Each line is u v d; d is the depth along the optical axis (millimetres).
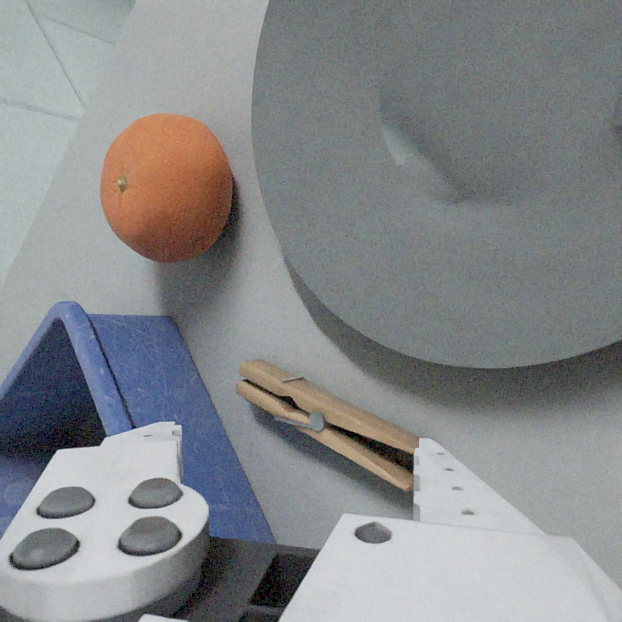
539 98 139
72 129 629
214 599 59
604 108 130
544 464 143
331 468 186
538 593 53
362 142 169
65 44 745
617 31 128
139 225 189
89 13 855
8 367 332
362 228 166
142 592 52
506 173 144
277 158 179
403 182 163
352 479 180
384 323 156
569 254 130
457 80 152
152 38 235
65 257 286
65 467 75
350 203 169
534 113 139
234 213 209
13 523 60
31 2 760
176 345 222
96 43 804
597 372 134
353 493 180
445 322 147
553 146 137
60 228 288
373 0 163
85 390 252
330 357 184
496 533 64
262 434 205
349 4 166
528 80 140
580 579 55
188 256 202
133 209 187
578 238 130
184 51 223
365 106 169
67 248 285
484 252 145
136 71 243
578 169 133
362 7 165
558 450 141
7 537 57
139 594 52
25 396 232
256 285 203
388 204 163
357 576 56
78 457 78
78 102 673
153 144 182
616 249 123
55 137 599
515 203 143
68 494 64
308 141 175
